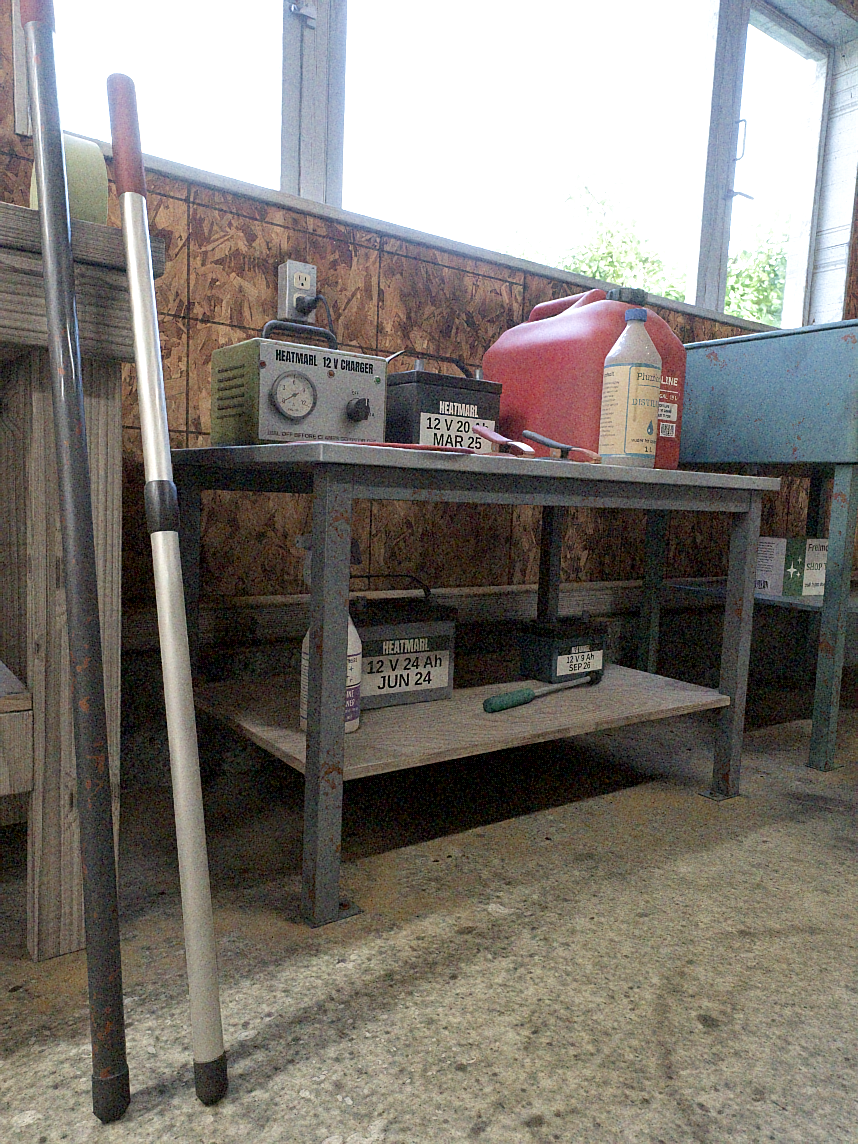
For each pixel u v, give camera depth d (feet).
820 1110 2.418
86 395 2.858
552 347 4.873
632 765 5.441
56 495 2.835
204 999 2.346
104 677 2.995
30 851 2.968
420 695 4.395
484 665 5.461
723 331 7.959
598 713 4.356
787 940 3.339
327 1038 2.622
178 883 3.585
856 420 5.226
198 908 2.381
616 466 3.942
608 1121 2.331
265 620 5.127
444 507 6.194
